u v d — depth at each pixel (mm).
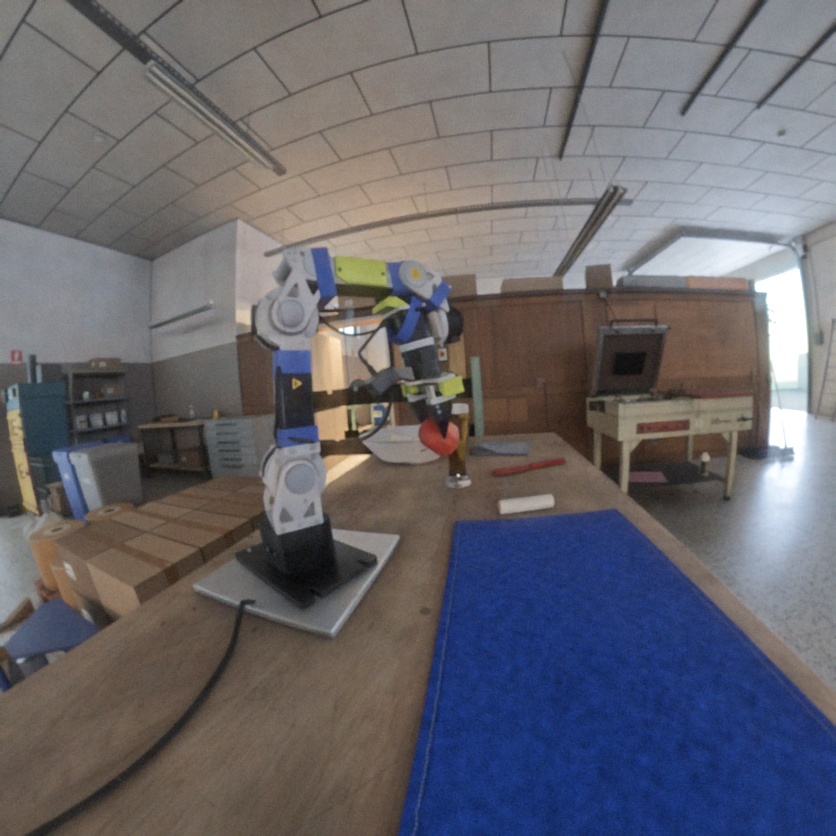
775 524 1400
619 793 92
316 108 2297
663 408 1972
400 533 499
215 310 4296
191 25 1128
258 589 326
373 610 308
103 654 187
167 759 114
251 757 131
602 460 3359
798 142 1787
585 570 328
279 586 322
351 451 1597
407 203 4457
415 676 215
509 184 3955
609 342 2417
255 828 87
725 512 1763
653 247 5793
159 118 1836
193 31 1177
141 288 4431
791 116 1523
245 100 1984
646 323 3070
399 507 614
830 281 3324
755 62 1186
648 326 2244
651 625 215
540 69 1888
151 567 773
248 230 4338
